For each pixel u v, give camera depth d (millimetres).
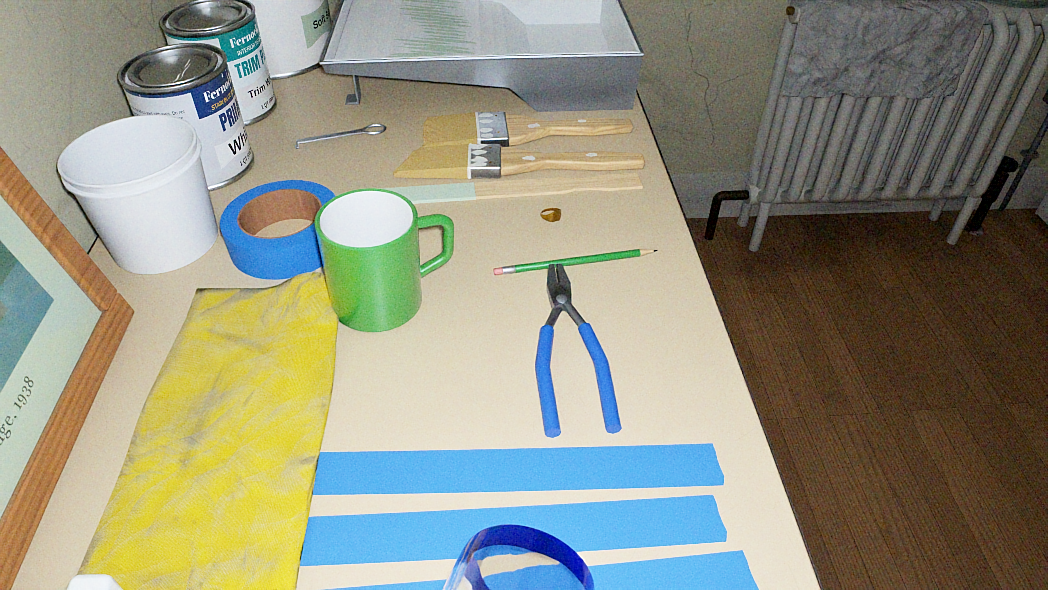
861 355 1593
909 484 1347
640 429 541
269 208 713
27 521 461
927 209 1991
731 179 1880
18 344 495
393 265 565
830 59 1479
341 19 932
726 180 1881
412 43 915
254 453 519
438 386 571
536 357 583
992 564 1225
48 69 663
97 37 754
